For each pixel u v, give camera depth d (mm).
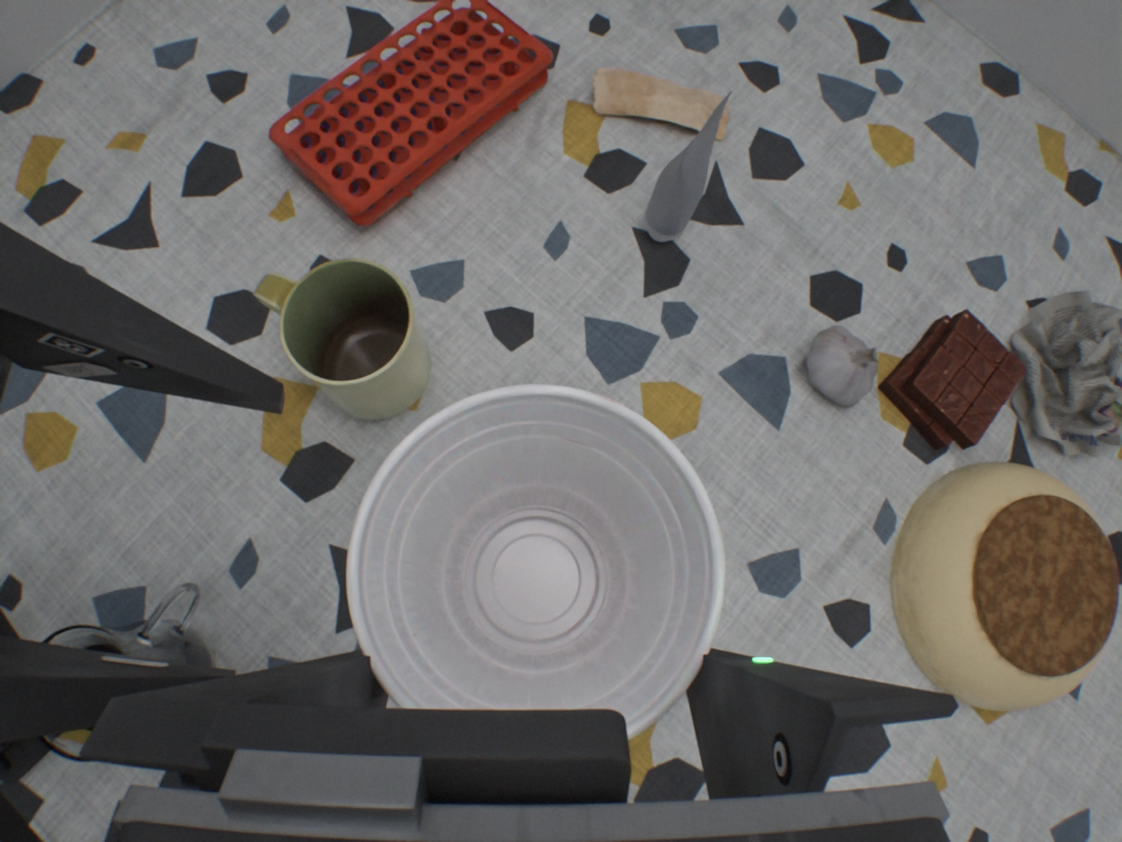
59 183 521
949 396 501
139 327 142
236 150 539
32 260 121
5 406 477
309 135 525
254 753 74
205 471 479
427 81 544
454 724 79
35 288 122
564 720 80
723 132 570
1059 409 525
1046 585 446
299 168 498
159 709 83
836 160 580
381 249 528
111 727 80
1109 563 452
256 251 520
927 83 611
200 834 68
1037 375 521
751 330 536
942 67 618
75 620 448
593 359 521
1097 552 453
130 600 455
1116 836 465
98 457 475
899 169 584
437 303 521
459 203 542
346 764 73
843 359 489
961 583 450
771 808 74
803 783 94
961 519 467
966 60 624
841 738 87
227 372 161
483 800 79
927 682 484
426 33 555
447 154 529
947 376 504
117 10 565
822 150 581
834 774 465
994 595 440
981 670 443
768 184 568
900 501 514
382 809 69
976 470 496
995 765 473
